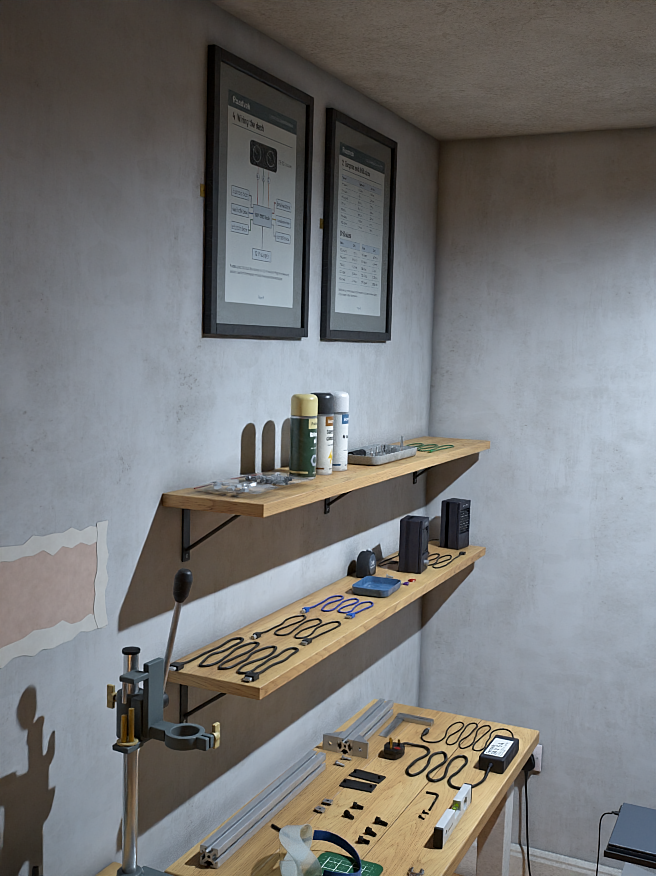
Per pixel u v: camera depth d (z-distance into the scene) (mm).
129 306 1718
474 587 3174
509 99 2560
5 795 1520
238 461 2097
